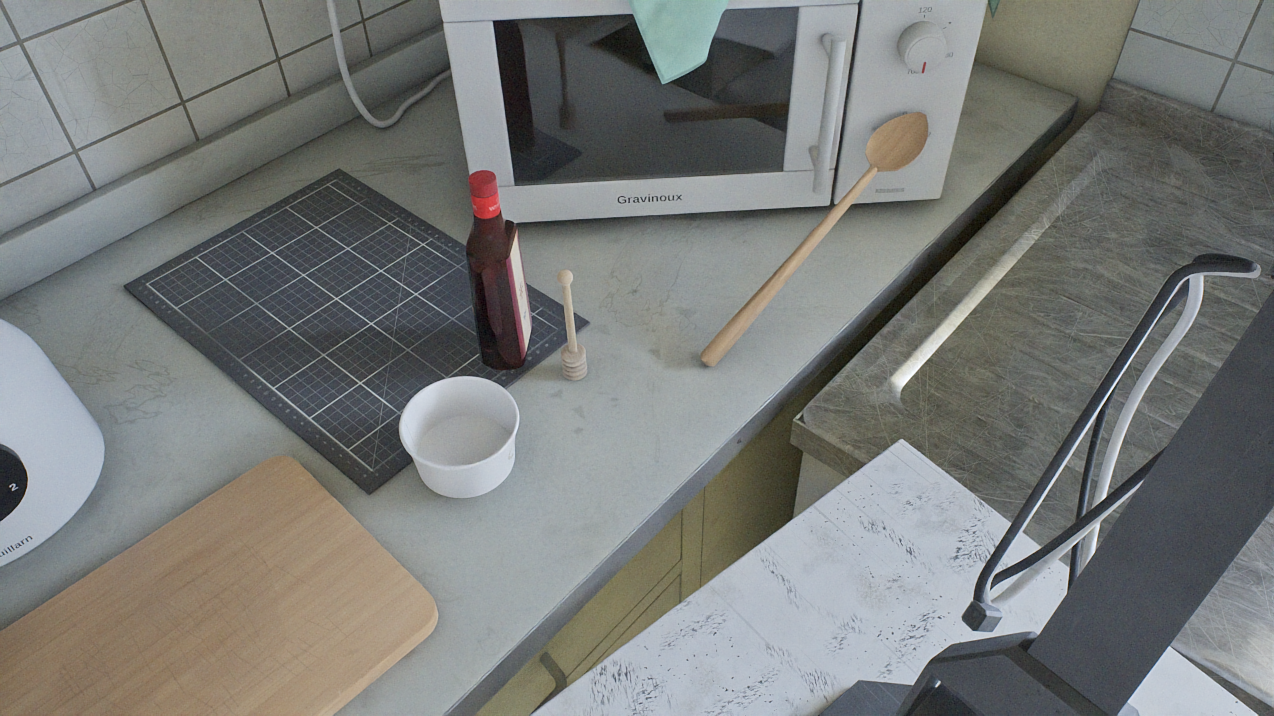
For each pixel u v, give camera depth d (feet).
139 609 2.130
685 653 2.028
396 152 3.439
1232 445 1.192
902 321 2.806
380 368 2.684
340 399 2.605
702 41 2.610
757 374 2.666
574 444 2.500
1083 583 1.311
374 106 3.639
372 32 3.547
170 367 2.709
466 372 2.670
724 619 2.081
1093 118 3.543
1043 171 3.315
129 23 2.878
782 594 2.122
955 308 2.851
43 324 2.837
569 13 2.595
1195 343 2.768
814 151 2.923
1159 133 3.473
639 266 2.990
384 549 2.232
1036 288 2.938
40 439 2.193
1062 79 3.670
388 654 2.050
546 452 2.483
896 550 2.197
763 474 3.229
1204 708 1.933
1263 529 2.327
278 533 2.265
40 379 2.211
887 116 2.894
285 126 3.385
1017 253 3.041
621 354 2.725
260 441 2.519
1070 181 3.282
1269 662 2.069
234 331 2.794
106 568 2.204
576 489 2.400
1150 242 3.085
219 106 3.220
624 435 2.519
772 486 3.361
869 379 2.655
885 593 2.121
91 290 2.940
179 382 2.669
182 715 1.961
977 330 2.814
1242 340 1.179
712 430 2.528
